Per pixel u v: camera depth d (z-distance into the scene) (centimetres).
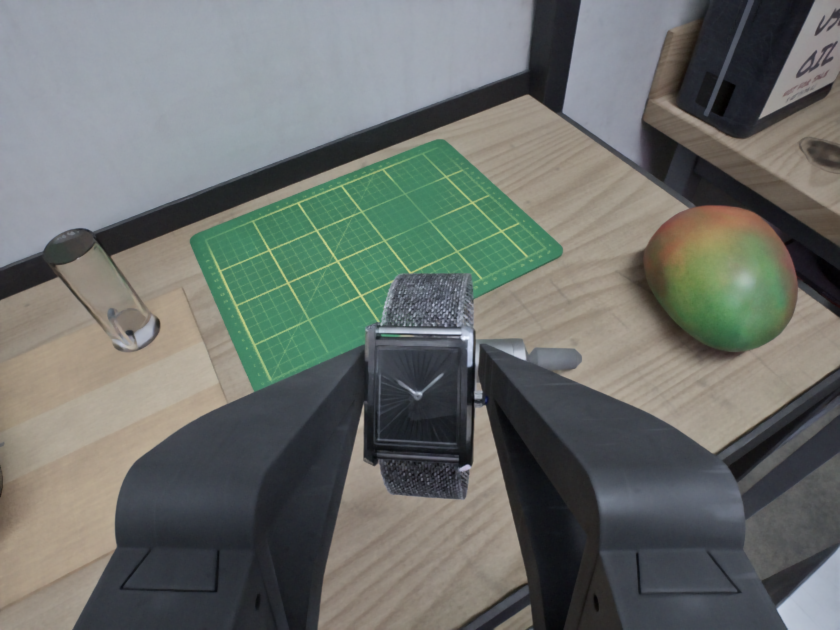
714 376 40.1
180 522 7.0
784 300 36.0
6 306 49.5
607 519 6.8
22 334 47.3
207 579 6.7
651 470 7.1
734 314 36.2
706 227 38.4
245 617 6.7
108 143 46.9
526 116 62.9
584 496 7.3
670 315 40.4
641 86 77.8
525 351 39.0
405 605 32.0
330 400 10.6
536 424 9.4
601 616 6.8
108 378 43.2
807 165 68.0
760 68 64.8
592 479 7.1
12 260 49.6
